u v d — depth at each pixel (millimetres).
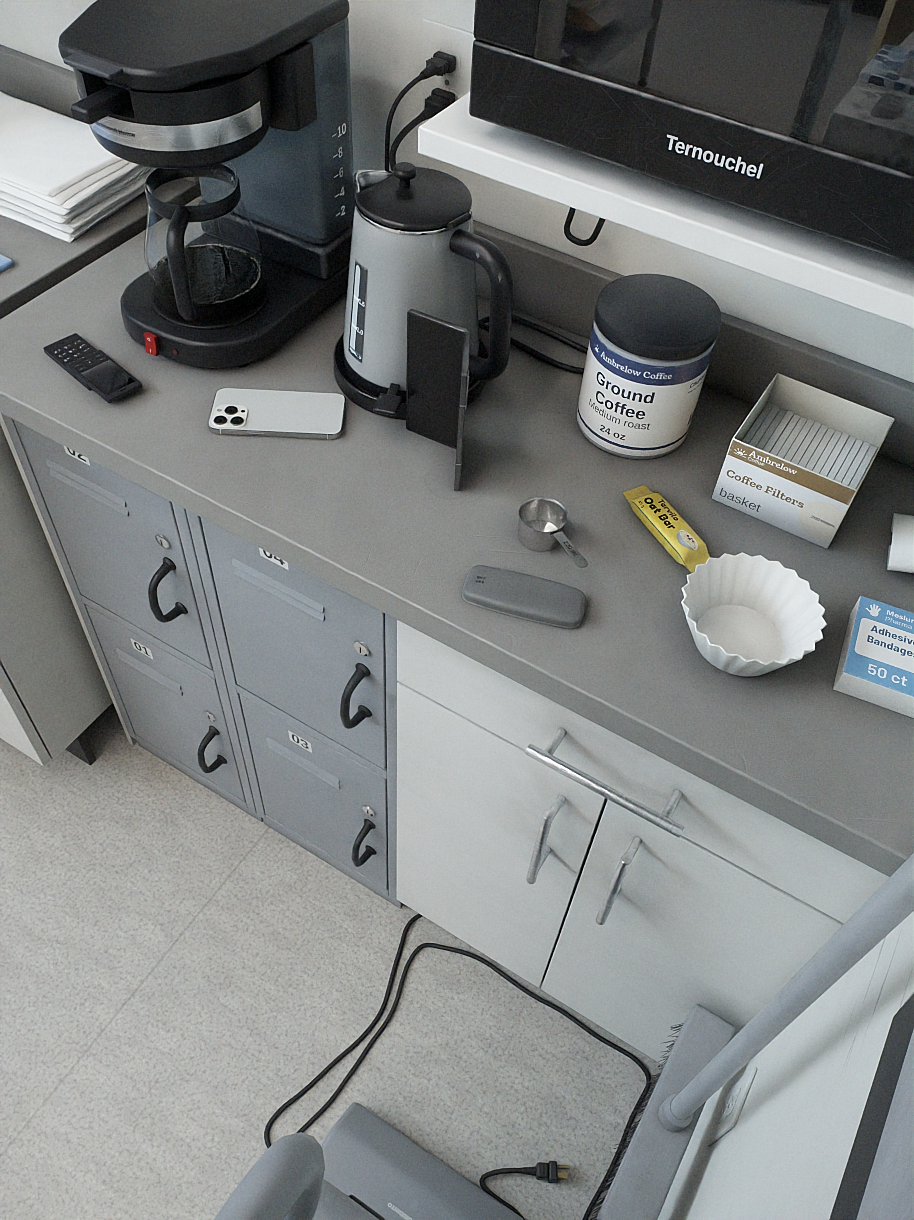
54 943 1625
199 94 908
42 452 1238
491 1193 1426
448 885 1434
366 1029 1560
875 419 1033
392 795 1367
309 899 1695
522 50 611
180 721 1624
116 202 1333
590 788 955
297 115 1013
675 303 1015
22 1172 1419
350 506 1019
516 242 1185
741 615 952
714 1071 948
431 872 1436
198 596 1275
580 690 890
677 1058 1161
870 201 562
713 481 1072
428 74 1062
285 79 983
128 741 1870
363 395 1099
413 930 1670
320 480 1041
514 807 1162
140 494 1174
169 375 1136
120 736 1876
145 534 1238
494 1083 1526
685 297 1023
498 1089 1521
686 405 1044
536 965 1459
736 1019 1223
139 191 1372
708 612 951
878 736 875
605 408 1051
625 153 620
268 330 1135
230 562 1167
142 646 1492
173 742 1714
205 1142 1455
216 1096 1494
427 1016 1583
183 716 1601
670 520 1001
